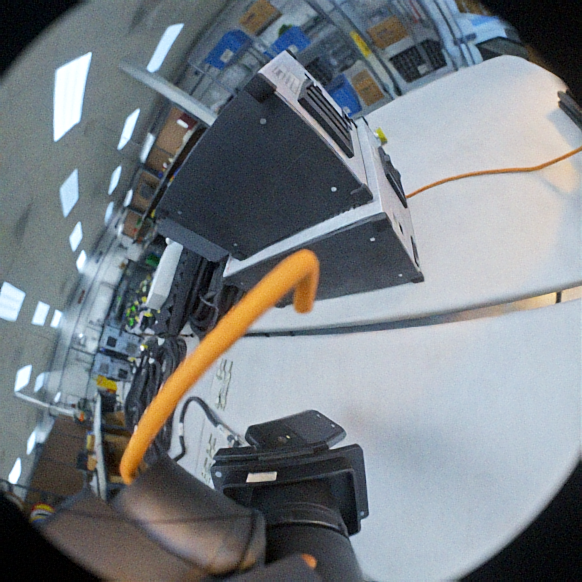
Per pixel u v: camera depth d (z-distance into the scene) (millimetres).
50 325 4884
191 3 1622
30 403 2728
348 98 1568
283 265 64
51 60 696
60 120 1496
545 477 75
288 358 467
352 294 416
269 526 64
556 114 145
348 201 241
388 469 228
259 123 168
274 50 1244
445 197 331
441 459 187
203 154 204
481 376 201
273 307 577
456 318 798
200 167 221
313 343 436
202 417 609
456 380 225
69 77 1096
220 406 557
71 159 2406
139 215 5400
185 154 3491
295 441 183
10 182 1214
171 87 2258
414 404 253
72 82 1203
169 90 2262
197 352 60
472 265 263
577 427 73
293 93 165
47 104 1092
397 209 287
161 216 304
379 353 328
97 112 2229
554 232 165
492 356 200
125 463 56
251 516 55
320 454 119
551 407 113
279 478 101
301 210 268
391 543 154
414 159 414
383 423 271
